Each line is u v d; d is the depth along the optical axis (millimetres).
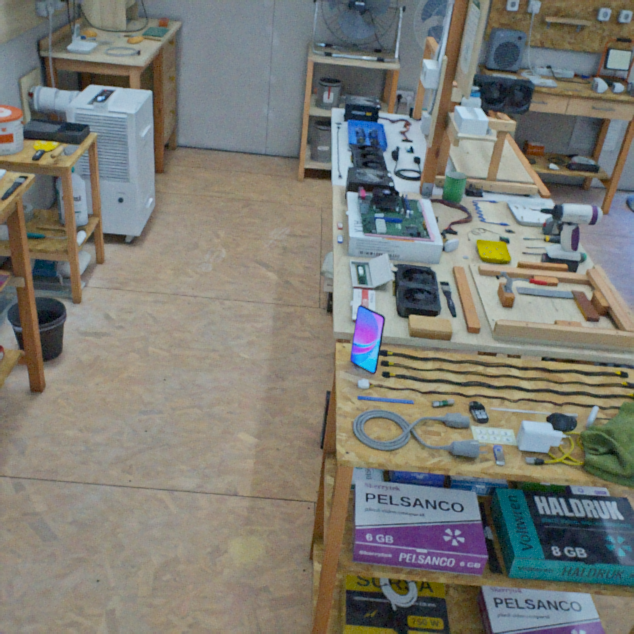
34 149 3079
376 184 2495
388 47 4802
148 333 3157
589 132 5069
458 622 1958
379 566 1671
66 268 3423
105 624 1963
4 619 1947
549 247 2253
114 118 3465
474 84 2650
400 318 1921
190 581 2104
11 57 3415
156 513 2307
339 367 1740
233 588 2098
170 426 2661
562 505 1794
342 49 4695
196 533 2255
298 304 3486
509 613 1918
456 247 2306
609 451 1543
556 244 2422
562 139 5105
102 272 3566
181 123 5095
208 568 2149
